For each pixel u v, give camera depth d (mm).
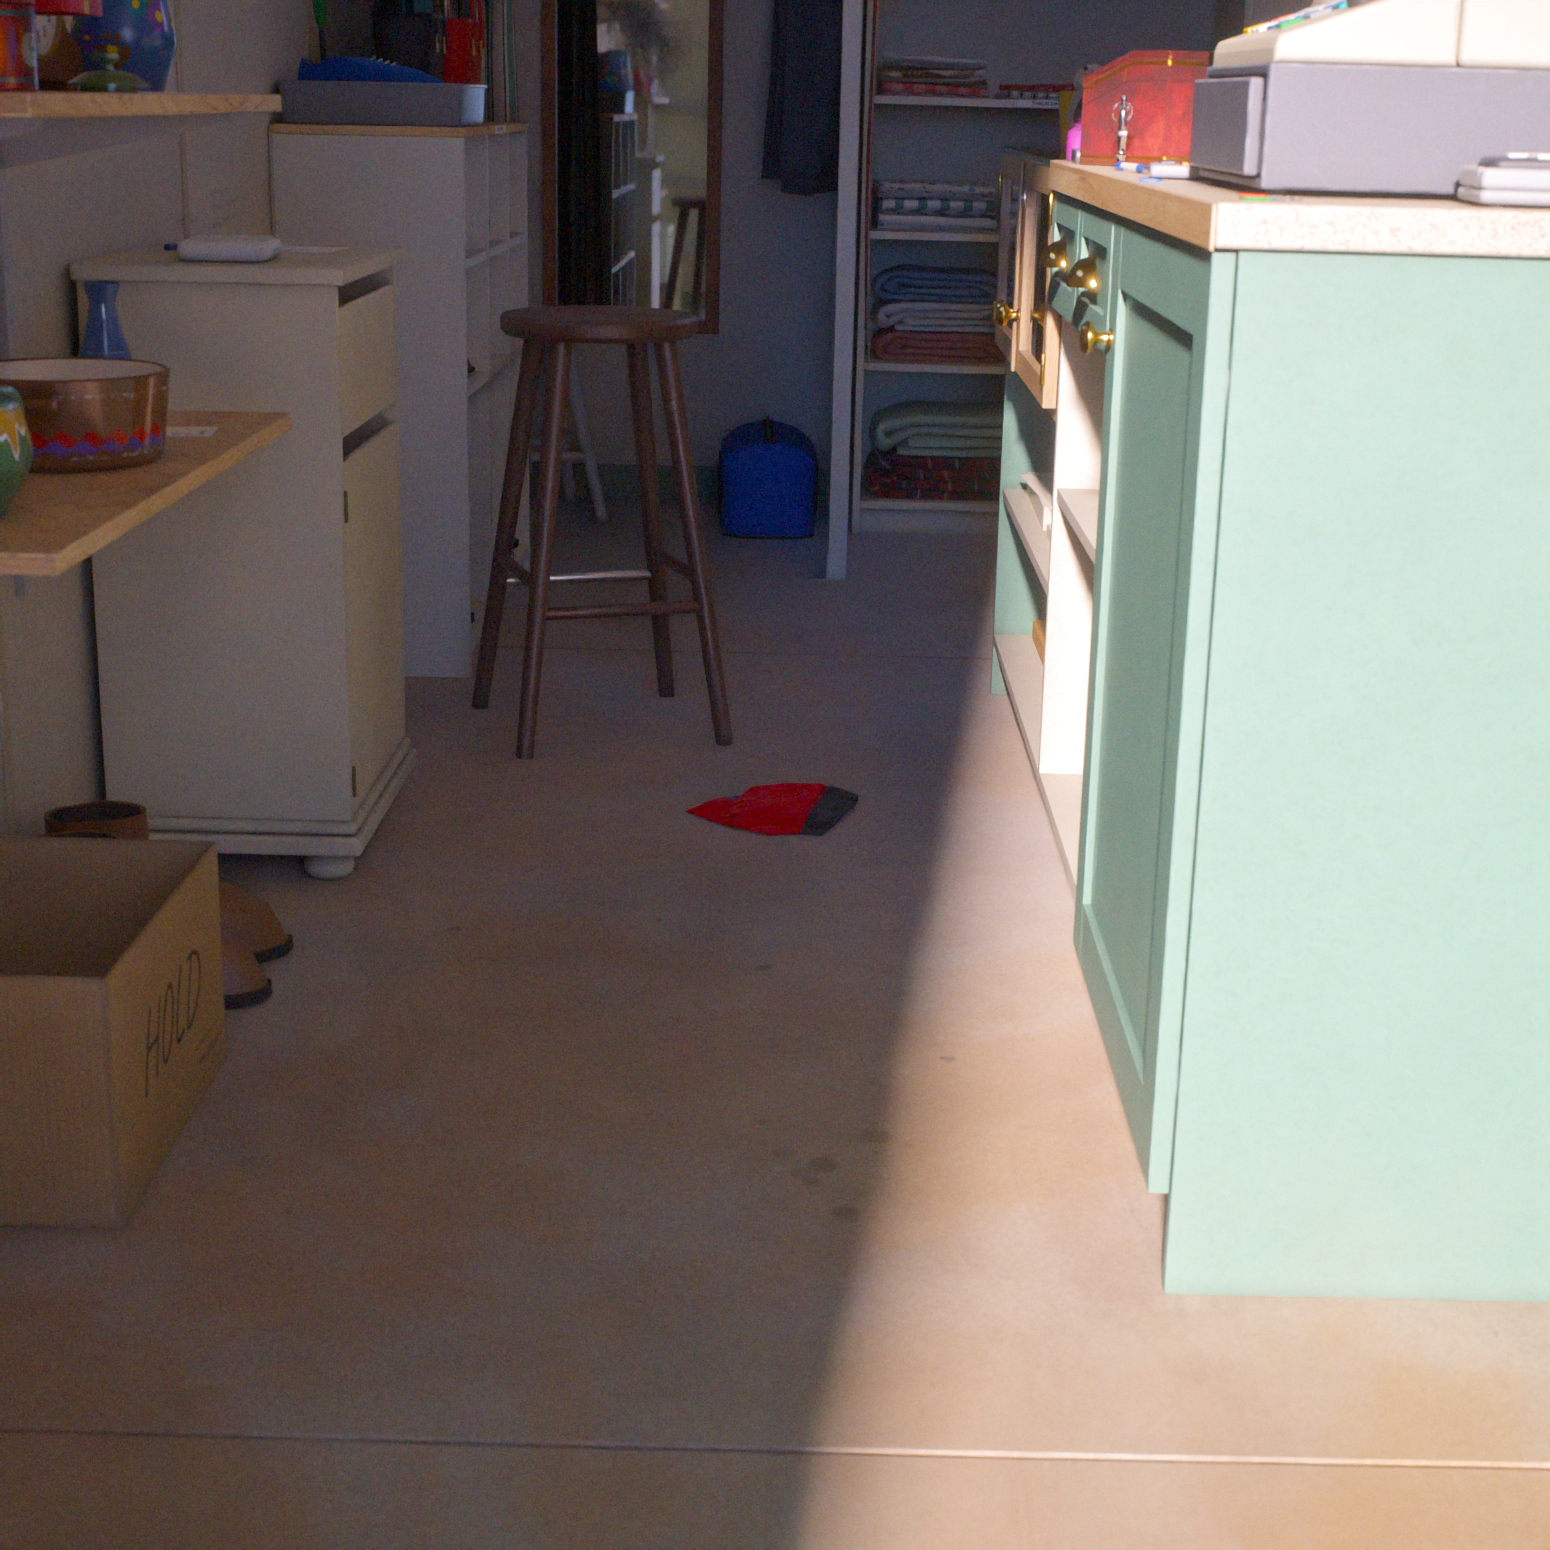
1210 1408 1881
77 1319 1973
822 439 5991
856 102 4807
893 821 3396
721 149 5797
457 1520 1709
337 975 2755
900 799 3504
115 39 2507
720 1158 2305
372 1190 2220
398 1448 1798
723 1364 1930
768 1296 2042
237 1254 2091
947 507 5623
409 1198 2206
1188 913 1968
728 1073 2507
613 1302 2025
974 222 5489
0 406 2042
